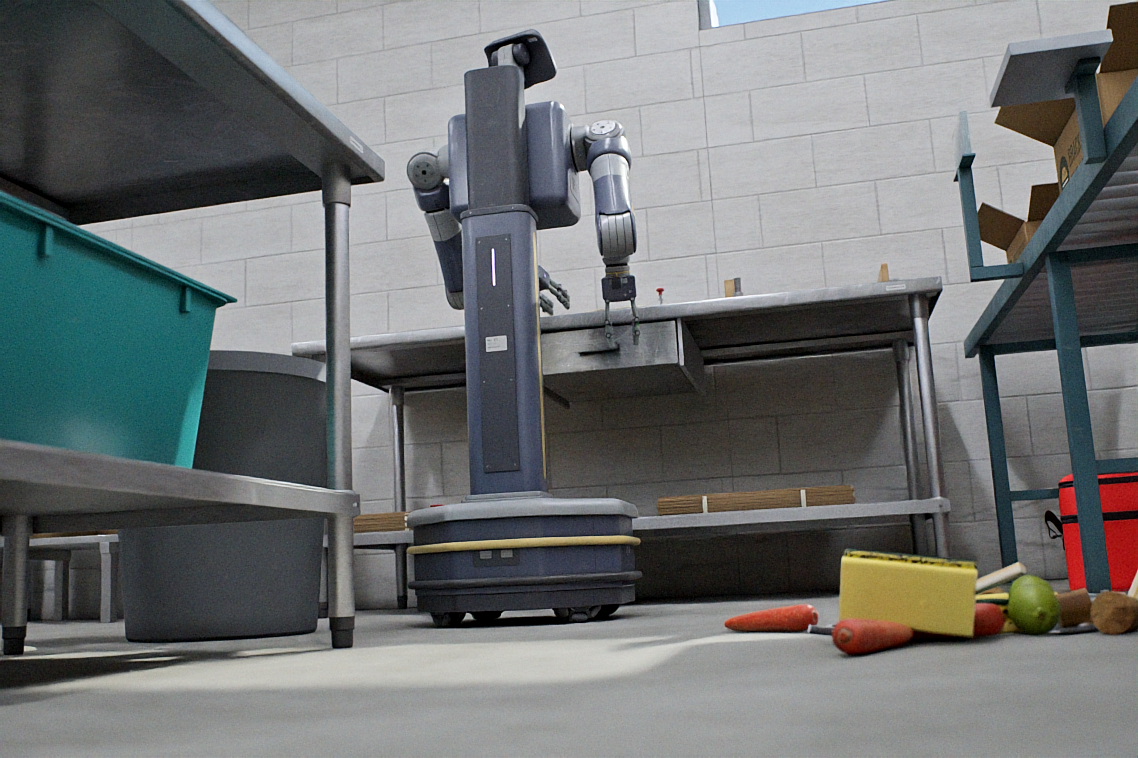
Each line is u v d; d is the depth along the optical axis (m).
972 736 0.579
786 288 3.658
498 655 1.355
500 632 1.905
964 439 3.444
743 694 0.825
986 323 2.941
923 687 0.807
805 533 3.516
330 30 4.253
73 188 1.891
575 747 0.613
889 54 3.701
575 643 1.517
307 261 4.113
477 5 4.113
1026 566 3.339
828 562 3.484
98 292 1.362
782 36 3.803
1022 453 3.395
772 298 2.877
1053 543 3.331
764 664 1.062
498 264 2.275
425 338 3.098
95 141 1.699
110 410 1.389
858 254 3.618
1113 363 3.372
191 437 1.572
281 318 4.100
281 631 2.098
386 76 4.159
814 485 3.533
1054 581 3.142
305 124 1.618
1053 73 1.736
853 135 3.686
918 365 2.813
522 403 2.218
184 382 1.553
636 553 3.637
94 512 1.818
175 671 1.306
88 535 3.784
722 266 3.723
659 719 0.711
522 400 2.219
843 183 3.668
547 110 2.440
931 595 1.190
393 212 4.058
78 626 3.218
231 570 2.046
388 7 4.207
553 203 2.412
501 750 0.614
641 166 3.851
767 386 3.621
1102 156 1.693
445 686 0.995
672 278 3.759
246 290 4.157
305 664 1.341
